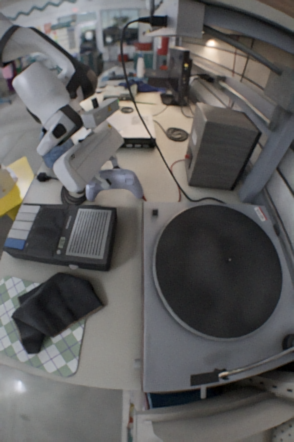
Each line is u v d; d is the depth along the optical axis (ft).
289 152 1.041
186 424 0.643
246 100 1.291
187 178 1.711
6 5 10.745
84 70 1.028
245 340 0.760
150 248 1.104
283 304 0.842
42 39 0.818
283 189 1.165
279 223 1.229
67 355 0.898
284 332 0.743
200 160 1.412
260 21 0.398
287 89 0.632
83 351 0.927
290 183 1.075
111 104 0.927
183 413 0.739
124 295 1.137
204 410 0.734
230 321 0.790
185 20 0.481
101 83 3.750
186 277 0.945
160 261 1.001
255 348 0.724
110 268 1.244
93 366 0.875
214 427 0.549
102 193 1.638
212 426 0.565
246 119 1.196
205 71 2.213
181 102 2.298
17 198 2.148
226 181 1.560
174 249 1.040
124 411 2.068
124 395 2.251
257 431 0.386
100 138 1.230
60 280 1.142
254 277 0.916
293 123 0.816
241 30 0.473
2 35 0.648
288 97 0.646
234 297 0.862
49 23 15.494
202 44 2.283
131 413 1.483
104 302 1.110
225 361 0.710
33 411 2.174
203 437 0.477
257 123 1.296
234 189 1.665
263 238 1.060
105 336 0.986
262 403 0.649
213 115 1.175
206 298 0.873
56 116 0.934
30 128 8.504
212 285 0.911
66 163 0.988
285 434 0.396
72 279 1.139
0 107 12.414
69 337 0.965
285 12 0.316
